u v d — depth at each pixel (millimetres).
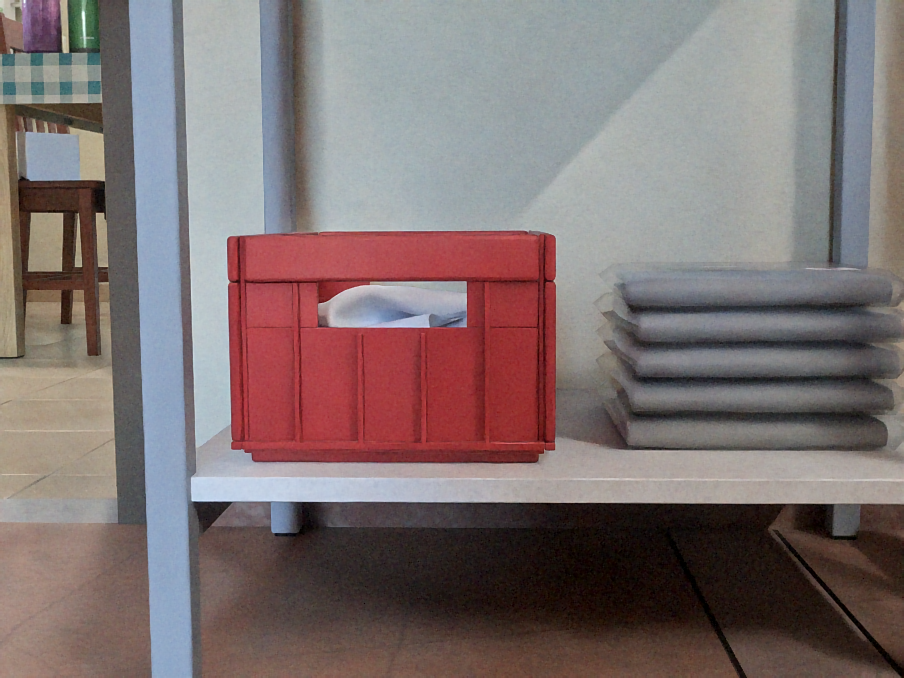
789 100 1238
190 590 822
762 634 953
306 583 1095
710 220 1254
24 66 2809
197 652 840
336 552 1197
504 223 1264
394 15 1246
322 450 864
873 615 997
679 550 1197
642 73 1241
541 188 1259
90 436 1862
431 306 1019
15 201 2932
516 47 1244
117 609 1024
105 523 1319
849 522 1227
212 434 1302
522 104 1250
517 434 856
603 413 1084
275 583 1096
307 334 855
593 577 1108
